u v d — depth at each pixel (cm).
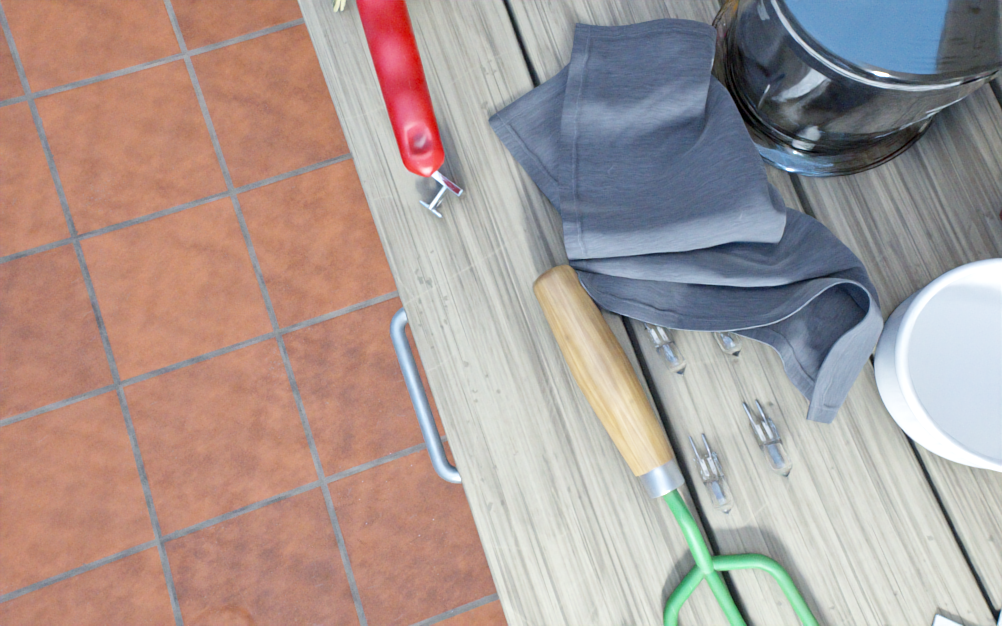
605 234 43.5
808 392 45.1
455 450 44.8
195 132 138.7
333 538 127.7
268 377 131.9
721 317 44.7
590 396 43.1
